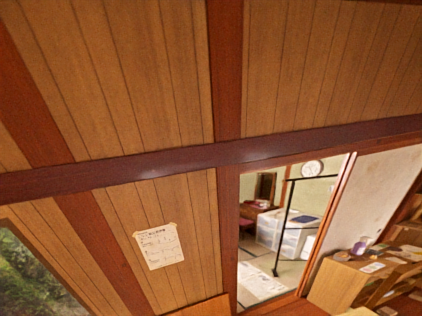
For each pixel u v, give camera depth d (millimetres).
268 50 609
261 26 568
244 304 2001
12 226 663
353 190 1244
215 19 518
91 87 514
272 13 559
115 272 893
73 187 618
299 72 680
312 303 1880
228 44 559
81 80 500
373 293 1581
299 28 604
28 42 436
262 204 3226
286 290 2100
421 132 1099
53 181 589
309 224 2301
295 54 642
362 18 652
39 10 416
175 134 653
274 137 769
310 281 1835
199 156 706
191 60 556
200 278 1157
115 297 996
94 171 613
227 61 581
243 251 3053
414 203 1580
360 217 1475
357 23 655
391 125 960
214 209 895
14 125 499
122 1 450
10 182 553
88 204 677
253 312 1884
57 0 417
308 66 679
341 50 687
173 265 1012
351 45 690
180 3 484
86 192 652
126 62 510
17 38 427
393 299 1782
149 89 560
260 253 2915
